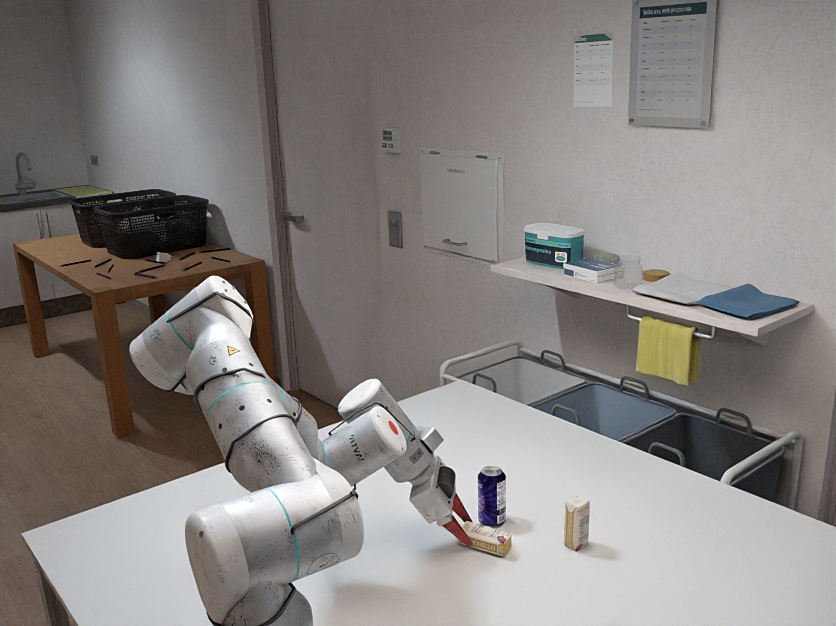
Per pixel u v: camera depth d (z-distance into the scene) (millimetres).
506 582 1483
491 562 1545
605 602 1416
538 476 1865
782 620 1348
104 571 1553
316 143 3821
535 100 2580
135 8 5023
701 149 2153
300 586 1491
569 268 2327
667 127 2220
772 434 2127
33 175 6268
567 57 2441
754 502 1718
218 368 1101
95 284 3893
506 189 2771
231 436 1045
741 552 1544
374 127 3429
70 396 4517
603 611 1392
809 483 2107
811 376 2042
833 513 2123
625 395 2488
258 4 3896
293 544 937
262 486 1018
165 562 1577
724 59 2045
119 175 5919
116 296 3804
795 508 2155
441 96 2932
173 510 1769
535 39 2525
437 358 3293
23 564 2937
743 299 1999
